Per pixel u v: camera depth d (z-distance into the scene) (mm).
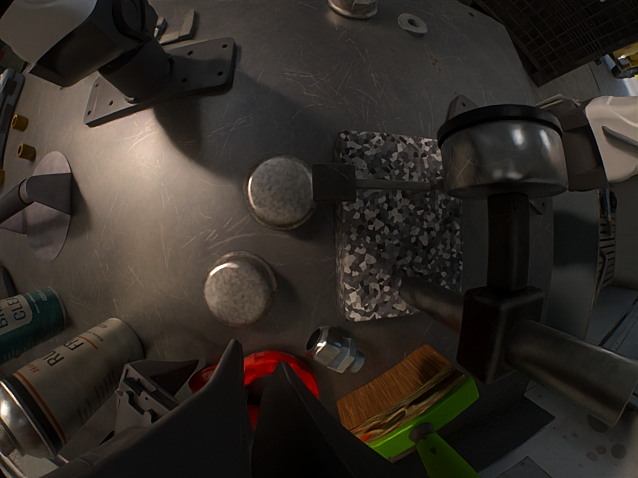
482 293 87
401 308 186
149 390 113
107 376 123
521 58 1275
